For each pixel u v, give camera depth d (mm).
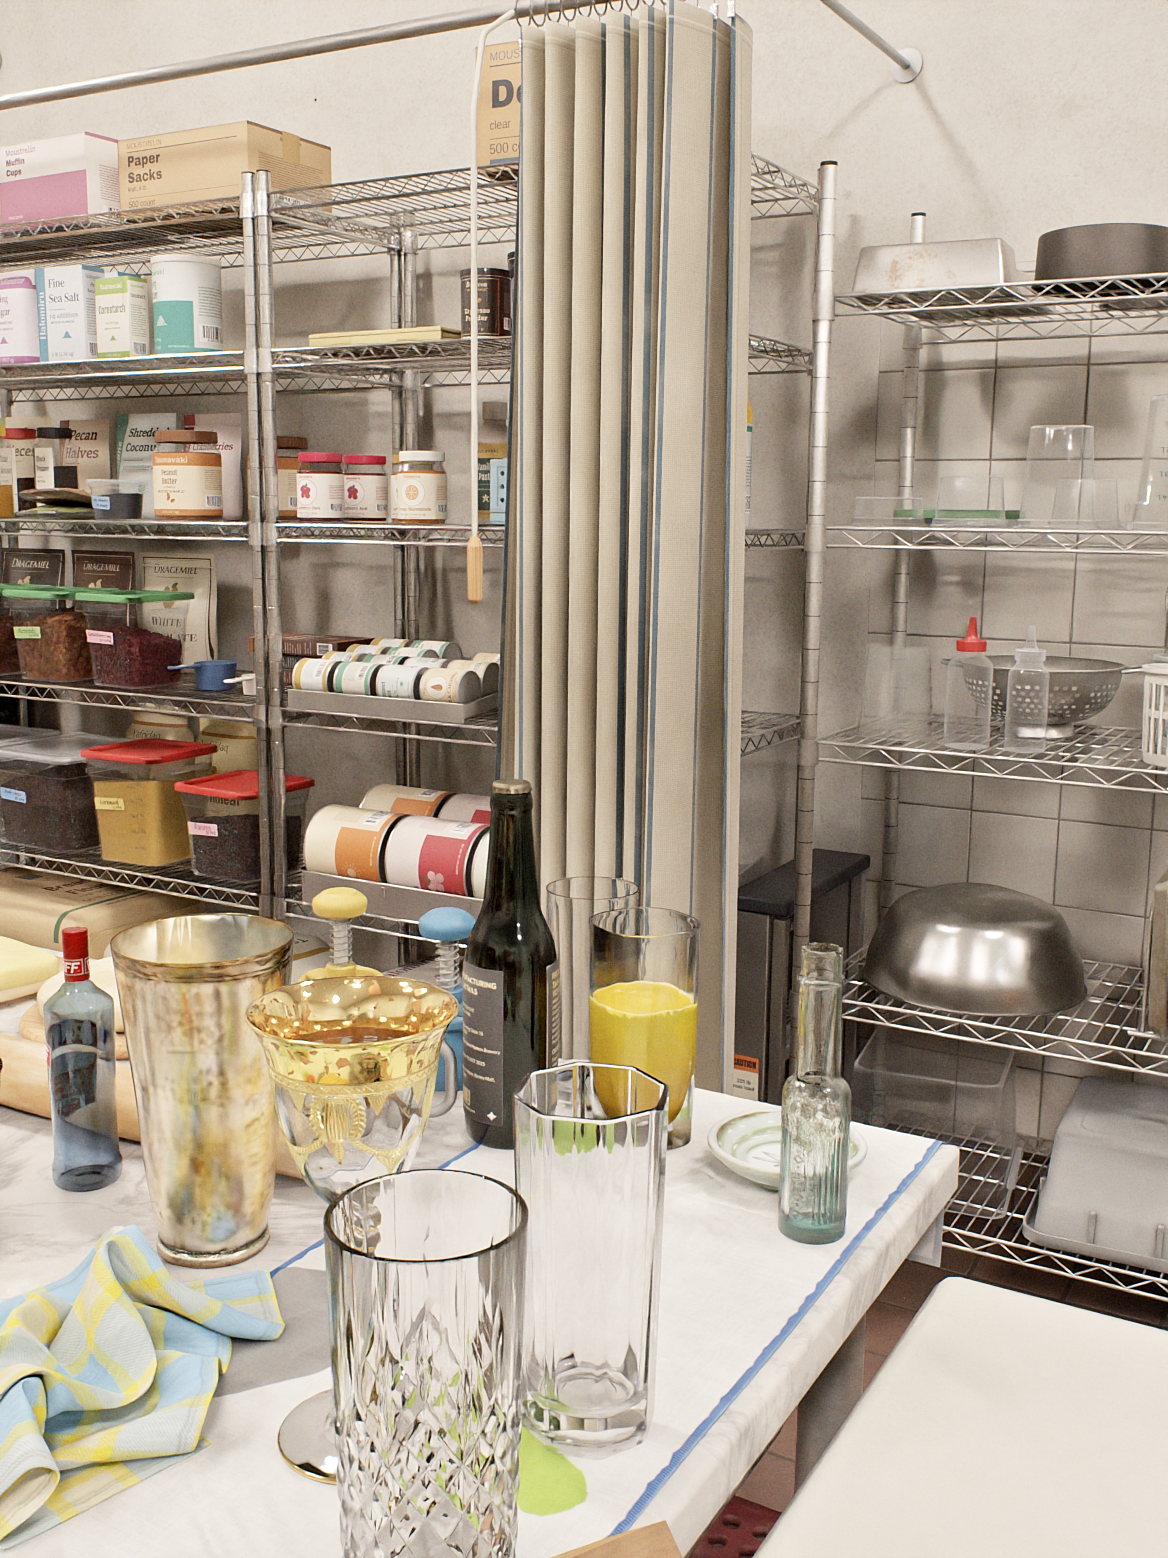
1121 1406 743
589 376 2172
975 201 2558
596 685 2265
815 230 2702
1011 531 2143
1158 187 2415
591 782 2283
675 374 2101
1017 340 2509
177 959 837
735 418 2155
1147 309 2305
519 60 2432
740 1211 867
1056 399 2539
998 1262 2645
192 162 2827
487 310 2500
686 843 2242
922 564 2693
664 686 2171
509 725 2421
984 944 2316
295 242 3277
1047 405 2548
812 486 2267
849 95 2638
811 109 2674
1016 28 2486
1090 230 2062
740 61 2088
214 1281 782
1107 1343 800
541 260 2196
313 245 3173
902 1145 959
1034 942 2326
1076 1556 636
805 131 2685
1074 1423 729
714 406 2190
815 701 2321
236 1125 782
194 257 2818
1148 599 2512
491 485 2608
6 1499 590
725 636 2180
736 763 2251
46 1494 589
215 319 2869
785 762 2880
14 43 3604
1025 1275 2601
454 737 3257
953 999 2313
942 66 2553
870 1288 817
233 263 3370
